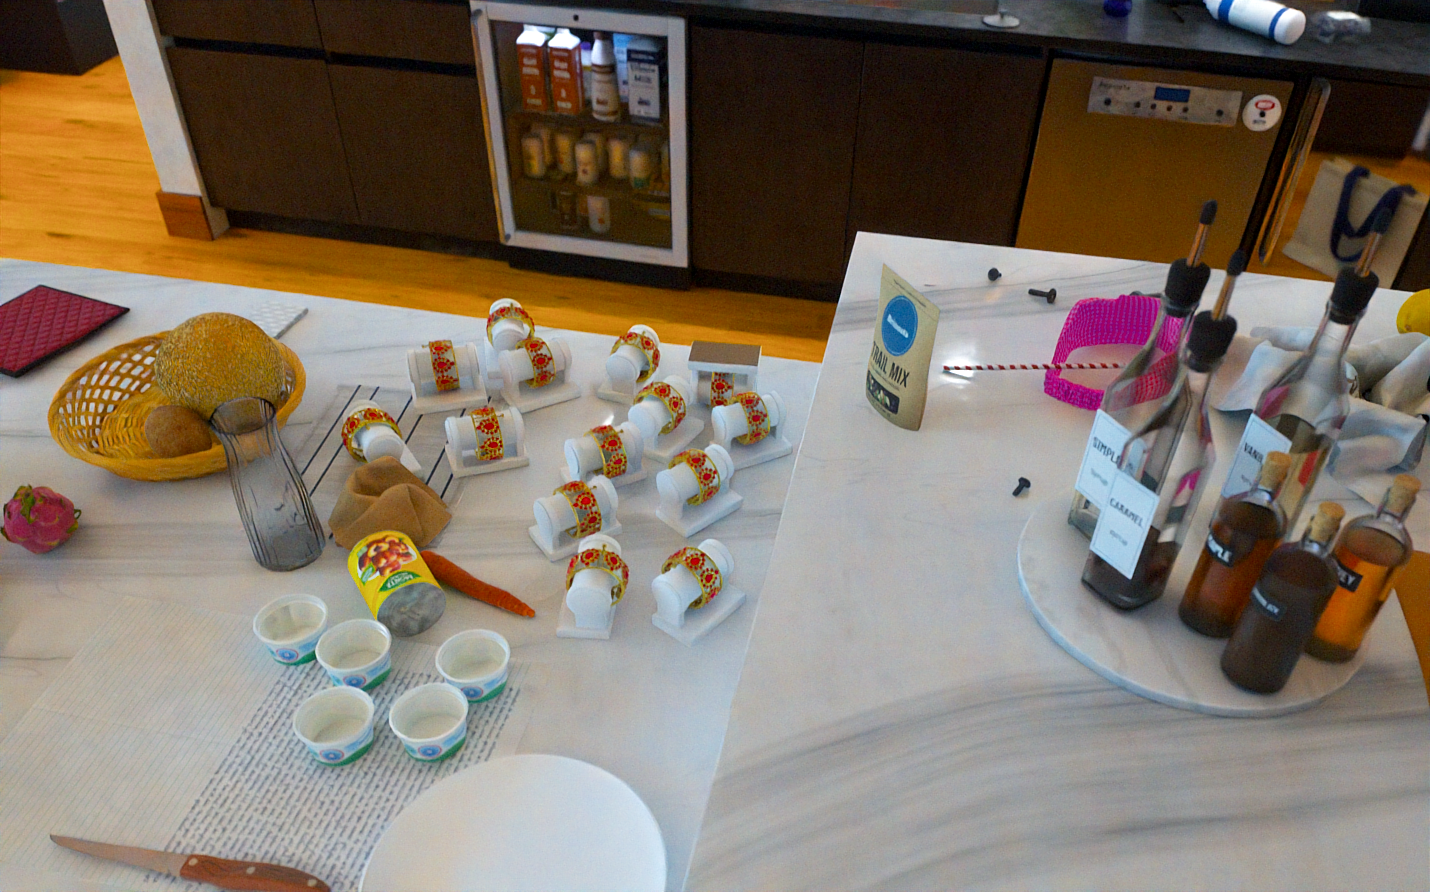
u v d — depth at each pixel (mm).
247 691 1183
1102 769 869
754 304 3514
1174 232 3123
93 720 1148
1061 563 1026
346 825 1064
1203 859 812
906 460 1158
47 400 1563
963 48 2965
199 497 1416
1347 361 1194
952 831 822
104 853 1025
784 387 1644
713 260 3444
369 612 1274
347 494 1345
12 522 1261
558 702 1182
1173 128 2944
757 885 784
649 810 1054
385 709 1169
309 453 1486
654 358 1586
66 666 1201
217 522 1382
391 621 1219
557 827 1059
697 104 3139
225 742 1132
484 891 1008
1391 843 826
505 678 1187
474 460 1463
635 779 1111
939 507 1102
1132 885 794
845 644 958
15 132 4343
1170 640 957
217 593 1290
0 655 1210
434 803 1063
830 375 1275
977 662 948
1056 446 1183
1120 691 929
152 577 1307
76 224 3775
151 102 3428
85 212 3842
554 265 3575
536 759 1098
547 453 1506
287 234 3756
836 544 1056
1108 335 1336
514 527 1391
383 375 1633
